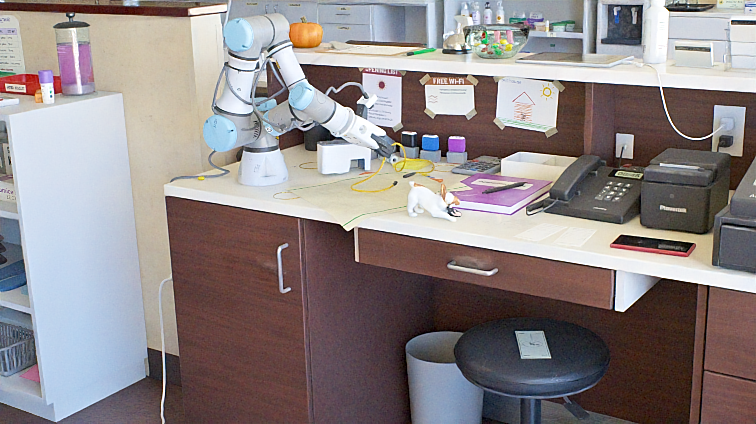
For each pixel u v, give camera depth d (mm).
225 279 2557
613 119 2506
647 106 2458
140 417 3015
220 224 2519
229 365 2627
